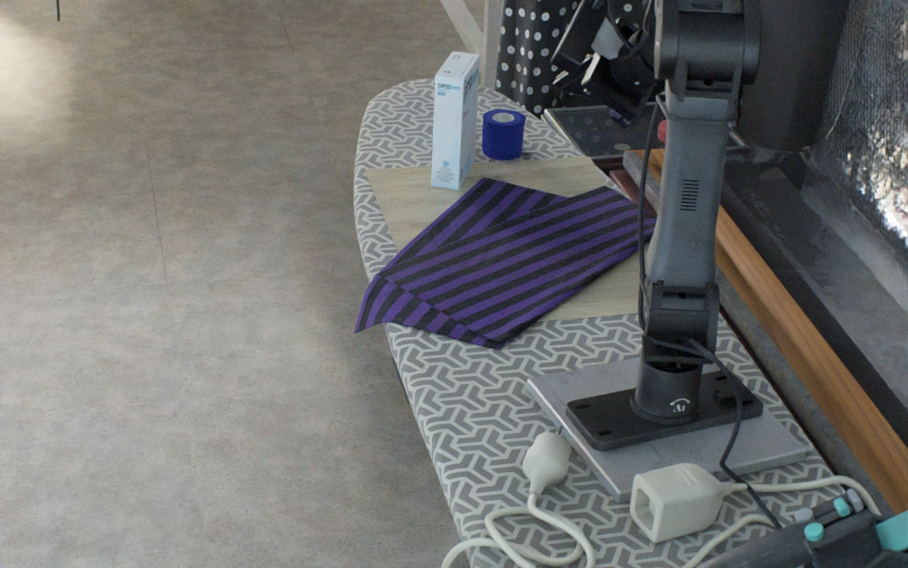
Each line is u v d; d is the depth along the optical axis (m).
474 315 1.769
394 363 1.789
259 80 4.519
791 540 1.209
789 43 2.890
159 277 3.539
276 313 3.425
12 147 4.091
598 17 1.770
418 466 2.972
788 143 2.931
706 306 1.523
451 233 1.935
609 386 1.638
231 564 2.708
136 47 4.709
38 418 3.054
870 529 1.203
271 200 3.880
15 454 2.950
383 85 4.518
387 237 1.927
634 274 1.867
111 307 3.421
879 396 1.912
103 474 2.910
